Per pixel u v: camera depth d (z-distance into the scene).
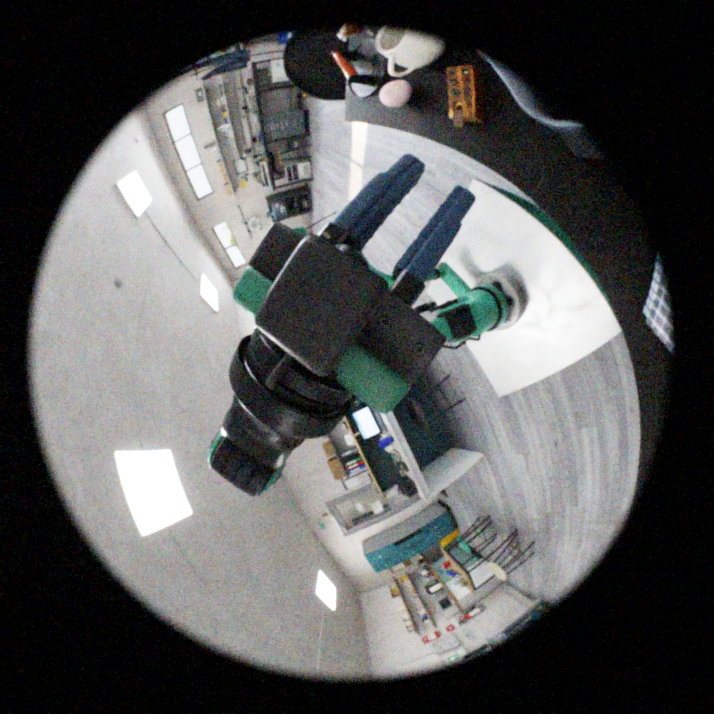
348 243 0.066
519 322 0.337
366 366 0.059
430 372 1.885
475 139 0.116
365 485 2.976
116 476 0.337
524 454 0.854
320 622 0.655
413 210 1.109
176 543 0.448
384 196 0.057
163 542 0.360
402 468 1.406
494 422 1.142
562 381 0.542
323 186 2.292
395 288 0.061
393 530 2.516
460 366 1.386
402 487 1.363
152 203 1.021
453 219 0.055
